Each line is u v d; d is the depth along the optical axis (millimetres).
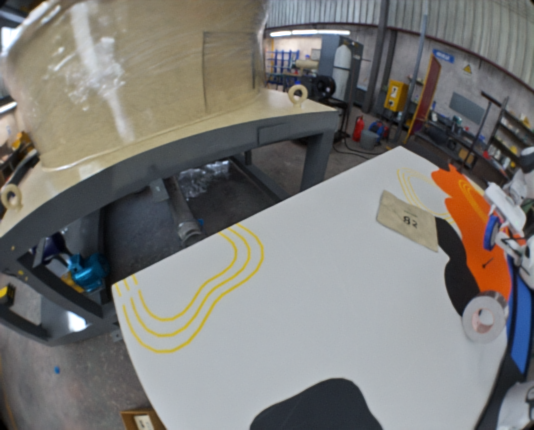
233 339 303
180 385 225
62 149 354
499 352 156
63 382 369
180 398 207
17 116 1798
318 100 1860
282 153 2254
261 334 313
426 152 1022
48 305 585
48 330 475
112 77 304
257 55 676
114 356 661
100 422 302
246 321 330
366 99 4133
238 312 342
